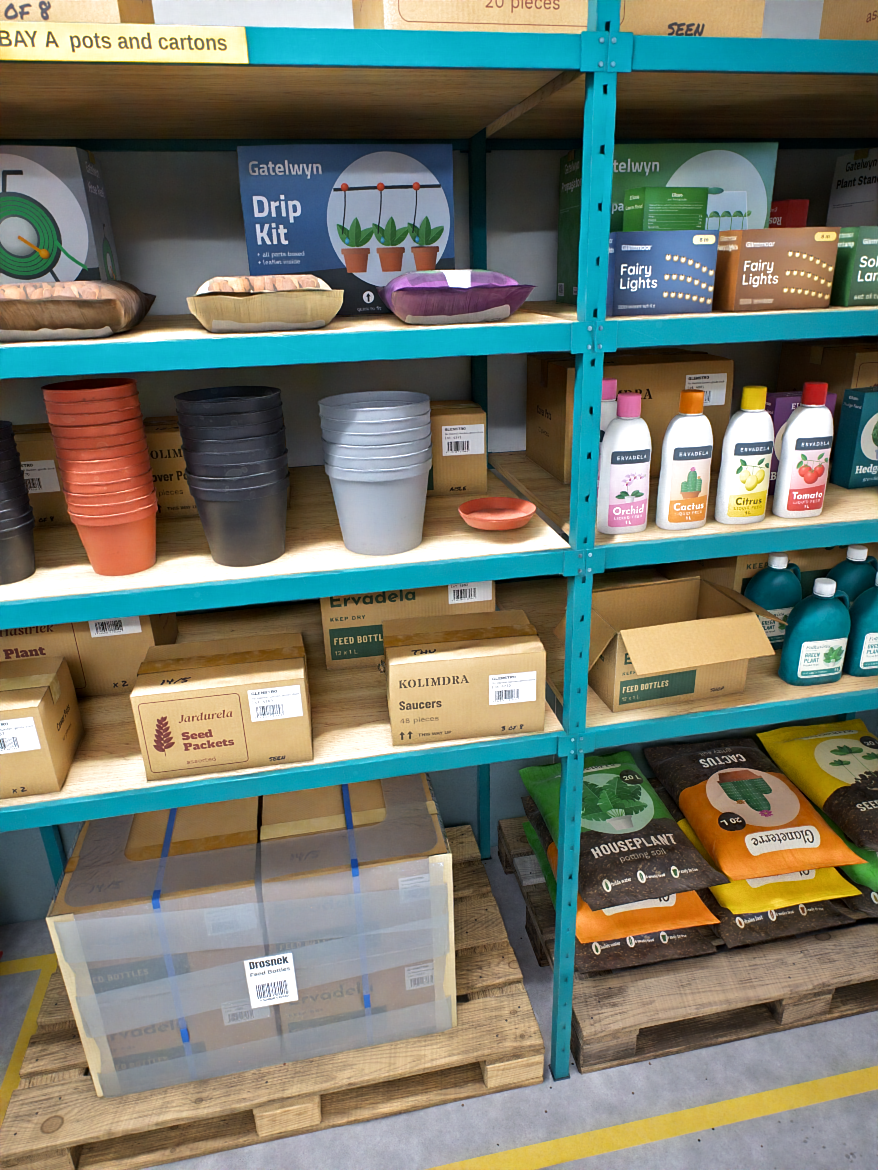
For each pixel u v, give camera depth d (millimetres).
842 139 1944
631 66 1091
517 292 1209
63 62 970
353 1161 1704
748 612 1569
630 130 1734
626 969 2147
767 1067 1876
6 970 2201
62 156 1335
